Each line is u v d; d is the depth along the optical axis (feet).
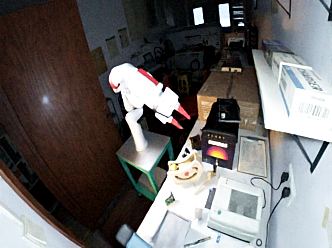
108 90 9.316
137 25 9.404
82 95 3.587
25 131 2.233
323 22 0.632
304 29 1.004
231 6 15.446
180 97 11.241
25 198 0.764
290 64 0.852
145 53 12.192
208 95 3.555
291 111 0.637
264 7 3.355
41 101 2.482
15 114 1.962
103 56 8.388
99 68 8.293
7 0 2.256
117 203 5.352
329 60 0.621
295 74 0.684
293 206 1.072
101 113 4.308
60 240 0.969
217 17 17.555
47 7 2.068
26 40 1.845
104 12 7.641
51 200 5.238
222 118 2.460
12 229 0.434
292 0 1.199
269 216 1.677
